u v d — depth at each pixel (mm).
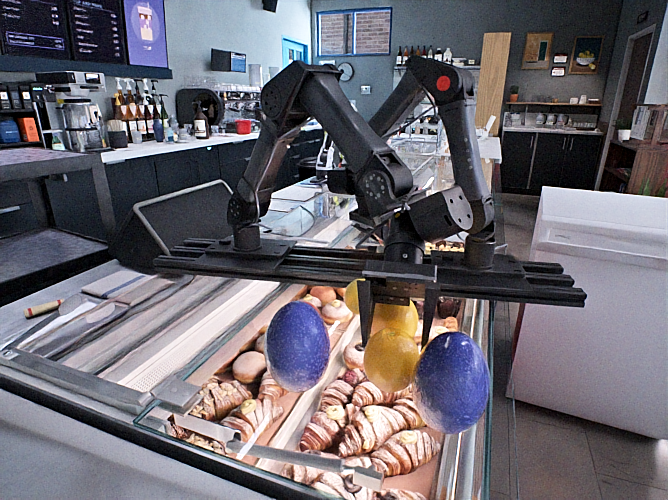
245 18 4739
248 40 4859
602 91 5311
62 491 399
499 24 5469
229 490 406
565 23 5199
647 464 1427
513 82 5652
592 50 5181
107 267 1122
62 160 1393
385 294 565
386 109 831
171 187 2999
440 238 552
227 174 3635
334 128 611
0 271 1395
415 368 456
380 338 507
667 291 1296
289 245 928
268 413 778
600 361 1467
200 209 1243
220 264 843
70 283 1021
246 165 3904
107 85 3166
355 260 887
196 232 1182
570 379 1540
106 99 3176
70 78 2303
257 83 4598
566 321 1475
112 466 430
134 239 1095
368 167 586
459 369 415
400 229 577
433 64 729
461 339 430
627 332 1392
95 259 1566
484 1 5437
